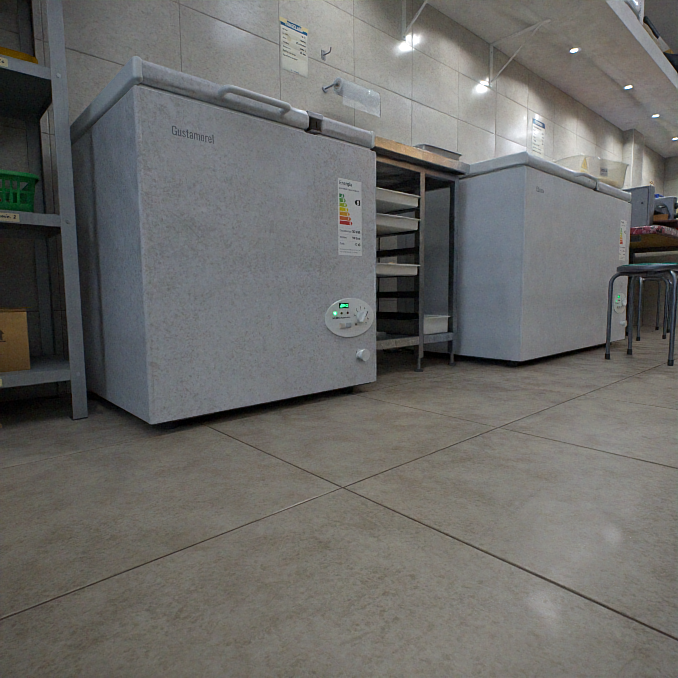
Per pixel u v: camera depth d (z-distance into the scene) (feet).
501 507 2.400
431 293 7.579
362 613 1.619
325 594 1.722
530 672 1.364
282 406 4.552
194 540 2.106
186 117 3.576
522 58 10.924
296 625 1.563
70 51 5.006
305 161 4.350
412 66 8.642
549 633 1.517
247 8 6.349
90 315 4.604
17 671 1.383
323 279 4.590
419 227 6.215
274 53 6.676
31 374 3.880
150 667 1.394
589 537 2.102
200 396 3.806
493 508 2.389
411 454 3.188
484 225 6.791
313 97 7.185
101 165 4.005
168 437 3.607
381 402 4.682
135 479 2.800
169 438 3.582
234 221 3.905
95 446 3.412
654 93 12.946
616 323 9.009
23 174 3.818
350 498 2.516
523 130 11.498
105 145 3.887
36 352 4.982
